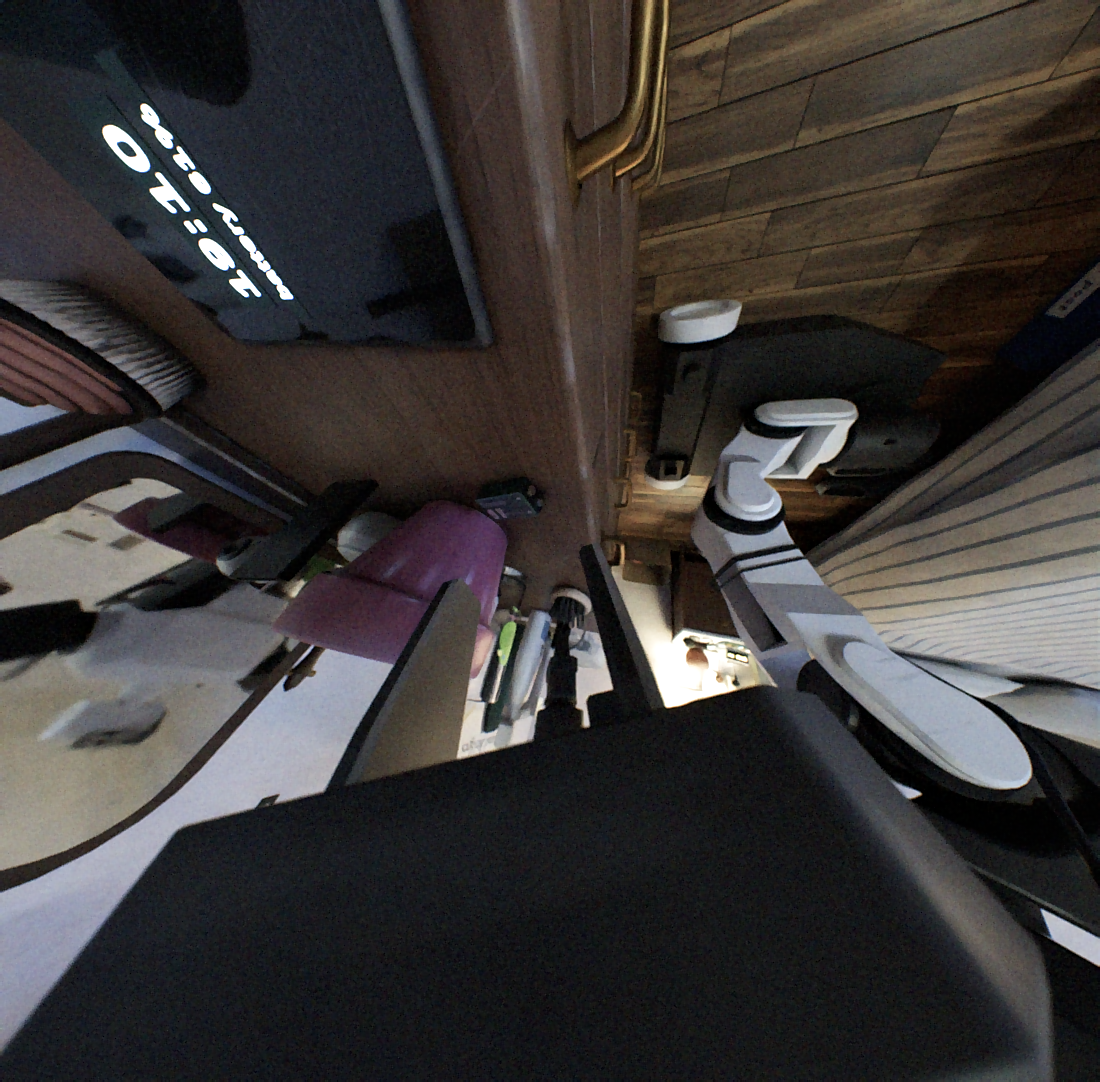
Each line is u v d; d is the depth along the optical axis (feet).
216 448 0.675
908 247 1.672
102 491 0.563
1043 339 1.729
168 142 0.217
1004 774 0.675
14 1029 0.662
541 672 2.036
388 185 0.208
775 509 1.354
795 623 1.022
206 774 0.942
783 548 1.319
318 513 0.641
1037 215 1.474
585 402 0.413
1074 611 1.670
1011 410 1.632
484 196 0.220
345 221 0.234
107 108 0.208
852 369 1.876
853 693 0.864
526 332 0.303
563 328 0.294
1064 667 2.265
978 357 2.013
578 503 0.564
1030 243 1.553
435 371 0.375
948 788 0.733
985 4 1.107
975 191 1.461
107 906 0.774
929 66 1.231
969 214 1.524
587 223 0.467
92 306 0.391
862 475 2.883
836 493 3.246
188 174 0.232
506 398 0.385
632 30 0.274
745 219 1.739
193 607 0.704
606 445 1.068
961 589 1.871
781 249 1.808
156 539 0.634
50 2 0.173
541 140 0.194
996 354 1.965
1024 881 0.609
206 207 0.250
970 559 1.768
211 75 0.183
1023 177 1.395
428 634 0.227
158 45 0.178
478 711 2.810
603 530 1.241
